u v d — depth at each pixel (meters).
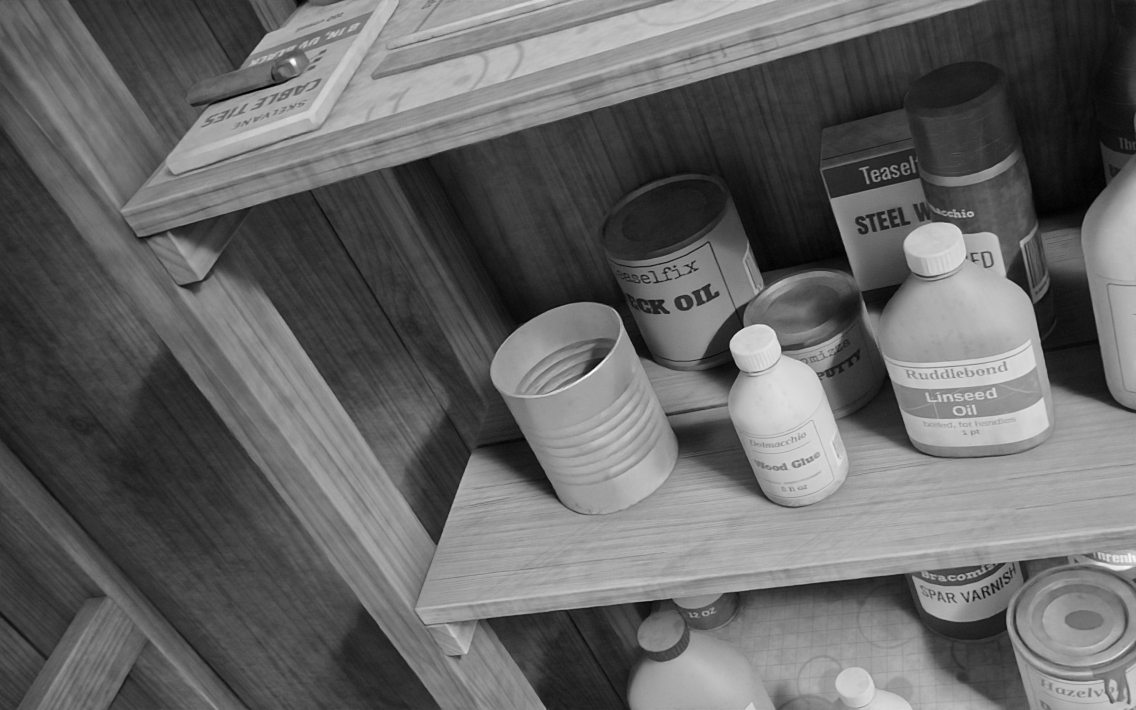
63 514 1.437
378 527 0.841
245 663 1.599
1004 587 1.070
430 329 1.143
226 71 0.994
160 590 1.521
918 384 0.738
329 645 1.533
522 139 0.985
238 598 1.501
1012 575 1.071
